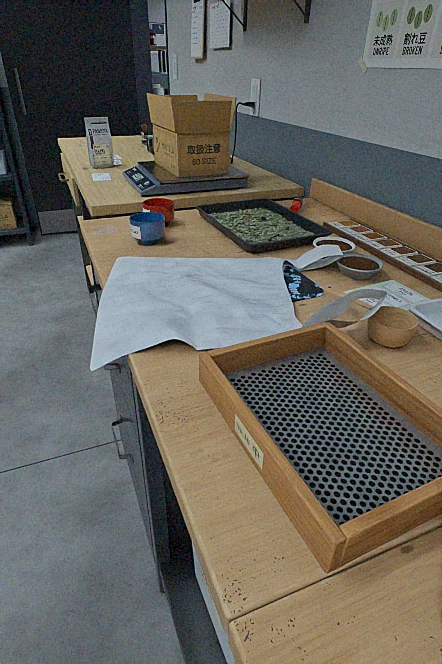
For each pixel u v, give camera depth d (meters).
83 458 1.501
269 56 1.396
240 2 1.504
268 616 0.311
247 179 1.296
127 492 1.385
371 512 0.335
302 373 0.542
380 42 0.958
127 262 0.840
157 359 0.579
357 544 0.332
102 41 2.893
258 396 0.503
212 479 0.413
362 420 0.472
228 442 0.454
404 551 0.354
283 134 1.407
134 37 2.984
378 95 0.995
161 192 1.215
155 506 0.910
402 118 0.943
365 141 1.062
